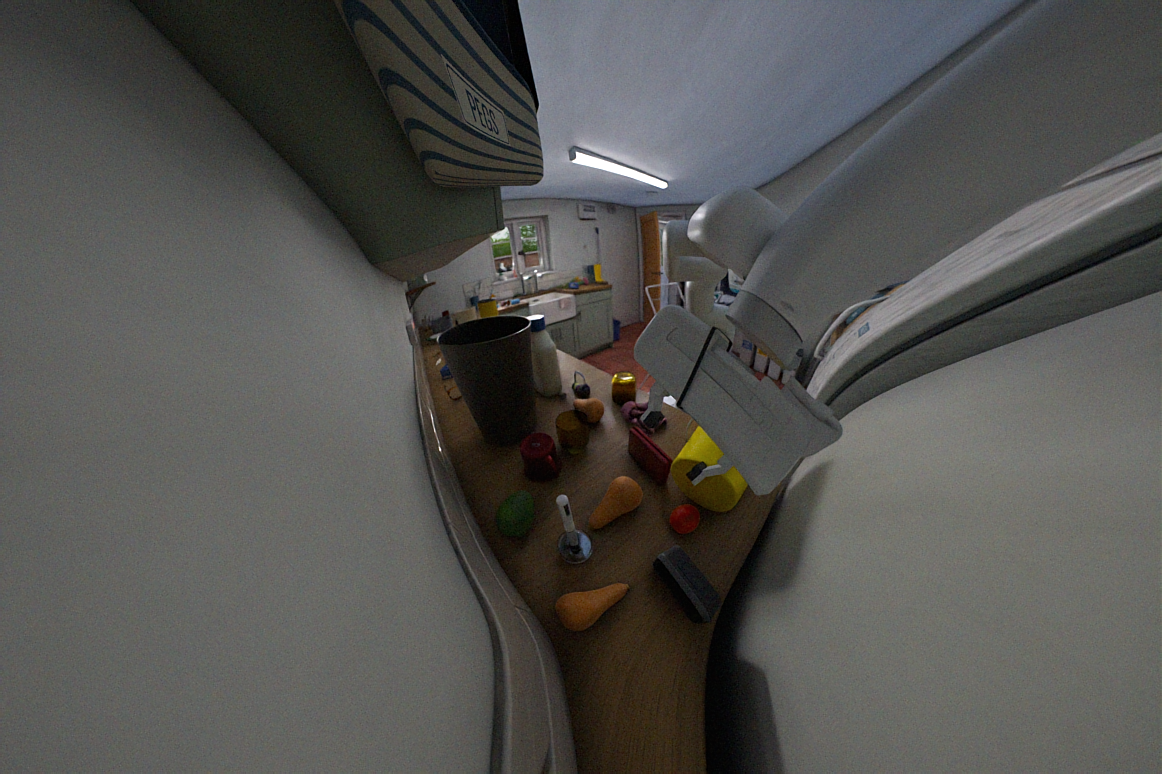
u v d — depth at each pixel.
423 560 0.118
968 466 0.166
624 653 0.223
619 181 1.742
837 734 0.151
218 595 0.054
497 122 0.266
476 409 0.556
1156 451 0.144
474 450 0.614
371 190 0.286
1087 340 0.201
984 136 0.091
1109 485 0.141
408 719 0.077
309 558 0.064
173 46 0.238
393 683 0.074
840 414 0.713
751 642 0.211
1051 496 0.144
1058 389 0.181
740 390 0.169
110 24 0.181
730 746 0.207
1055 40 0.090
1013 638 0.126
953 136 0.093
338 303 0.152
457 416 0.753
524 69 0.292
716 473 0.185
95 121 0.112
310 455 0.076
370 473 0.113
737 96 1.011
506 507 0.390
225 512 0.058
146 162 0.113
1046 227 0.541
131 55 0.172
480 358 0.458
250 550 0.058
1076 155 0.092
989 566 0.137
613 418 0.680
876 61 1.209
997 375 0.208
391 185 0.293
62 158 0.092
